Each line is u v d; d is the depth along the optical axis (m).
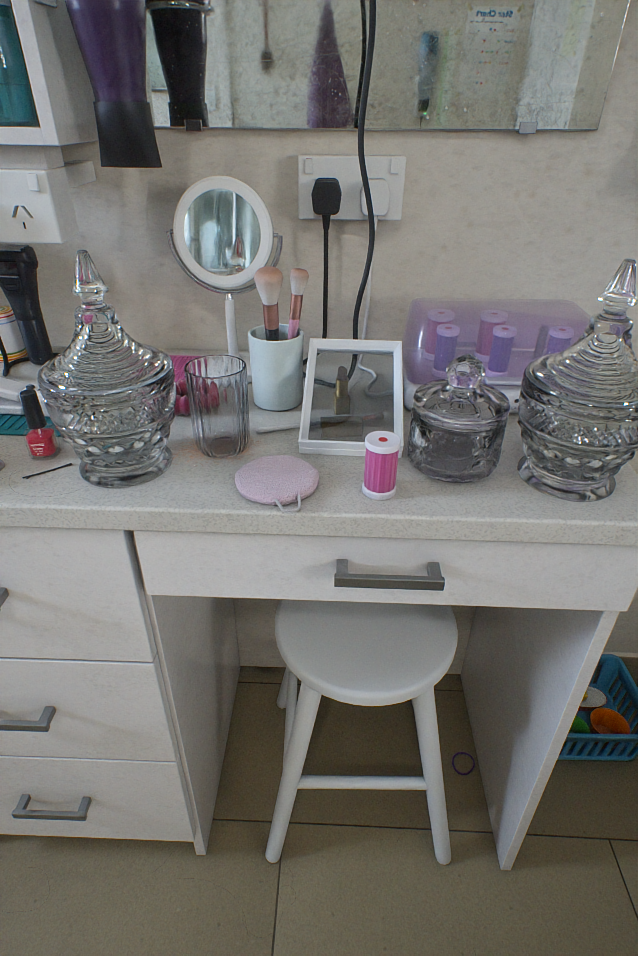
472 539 0.562
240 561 0.604
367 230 0.817
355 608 0.923
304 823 1.070
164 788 0.864
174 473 0.611
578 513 0.555
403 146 0.758
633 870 1.010
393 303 0.873
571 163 0.762
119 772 0.844
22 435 0.677
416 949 0.914
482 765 1.137
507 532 0.555
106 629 0.671
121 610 0.653
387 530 0.560
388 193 0.735
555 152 0.756
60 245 0.846
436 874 1.001
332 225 0.815
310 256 0.840
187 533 0.585
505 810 0.987
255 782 1.132
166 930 0.932
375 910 0.956
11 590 0.641
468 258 0.832
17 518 0.570
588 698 1.259
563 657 0.758
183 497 0.574
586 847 1.040
